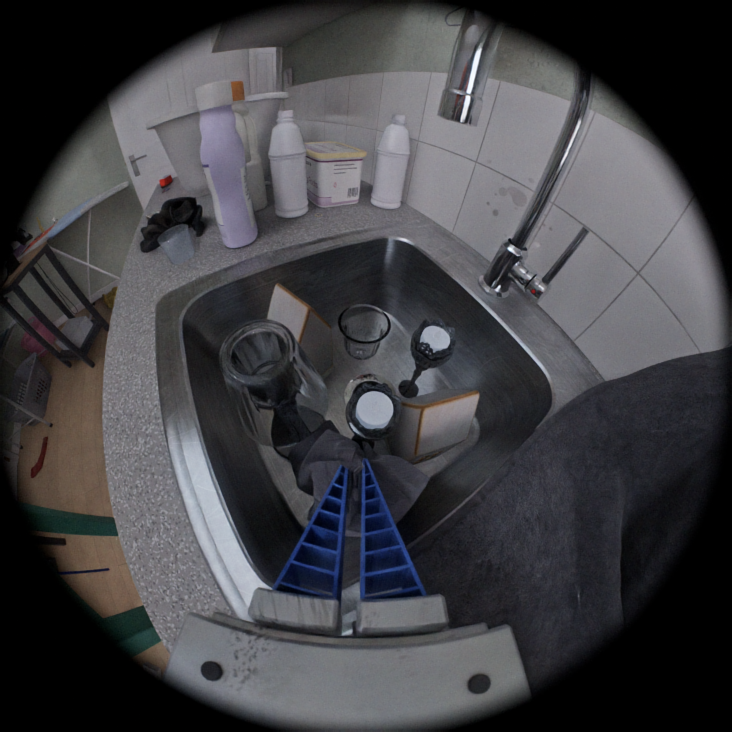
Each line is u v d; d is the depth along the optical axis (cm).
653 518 9.9
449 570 14.1
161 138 30.1
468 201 35.0
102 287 142.0
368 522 9.9
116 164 83.5
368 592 7.7
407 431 25.9
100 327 114.8
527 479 18.2
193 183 44.2
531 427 23.4
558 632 9.7
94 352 116.0
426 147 35.0
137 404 19.1
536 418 24.8
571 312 28.3
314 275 36.9
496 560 14.6
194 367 24.4
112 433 17.0
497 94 18.7
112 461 15.5
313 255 33.9
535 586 12.9
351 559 18.8
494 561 14.6
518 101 17.3
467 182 33.0
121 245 132.0
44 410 82.9
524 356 28.1
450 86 7.5
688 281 11.1
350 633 11.5
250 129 30.3
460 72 6.5
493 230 34.1
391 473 14.8
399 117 29.5
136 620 11.4
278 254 32.8
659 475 11.4
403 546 8.2
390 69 27.8
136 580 10.4
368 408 24.1
